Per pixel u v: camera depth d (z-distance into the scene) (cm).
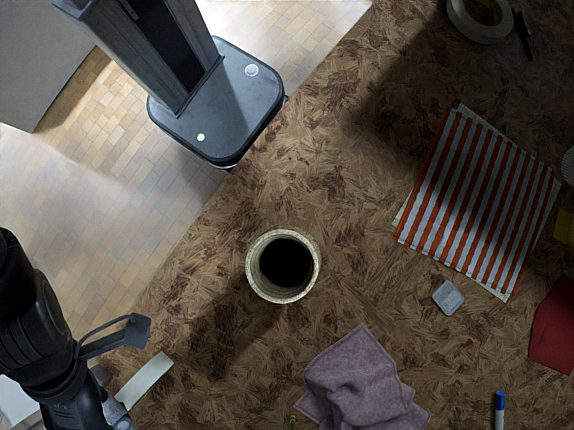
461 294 49.6
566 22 52.8
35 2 90.5
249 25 135.1
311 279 33.1
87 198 131.3
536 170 50.9
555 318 49.6
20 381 19.7
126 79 133.9
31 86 114.5
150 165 132.0
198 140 107.7
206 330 49.7
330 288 50.1
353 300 50.0
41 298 18.7
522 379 49.4
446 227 50.4
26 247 130.1
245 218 50.6
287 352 49.6
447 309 49.8
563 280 50.0
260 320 49.8
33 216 130.8
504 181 50.8
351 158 51.1
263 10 135.5
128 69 75.4
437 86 51.7
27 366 20.0
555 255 50.4
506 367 49.5
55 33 108.1
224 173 131.9
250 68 107.9
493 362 49.5
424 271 50.3
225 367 49.5
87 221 130.8
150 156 132.2
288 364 49.5
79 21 52.5
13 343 17.0
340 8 135.7
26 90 113.2
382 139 51.2
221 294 50.0
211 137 107.7
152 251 130.3
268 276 43.9
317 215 50.6
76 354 23.7
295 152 51.1
